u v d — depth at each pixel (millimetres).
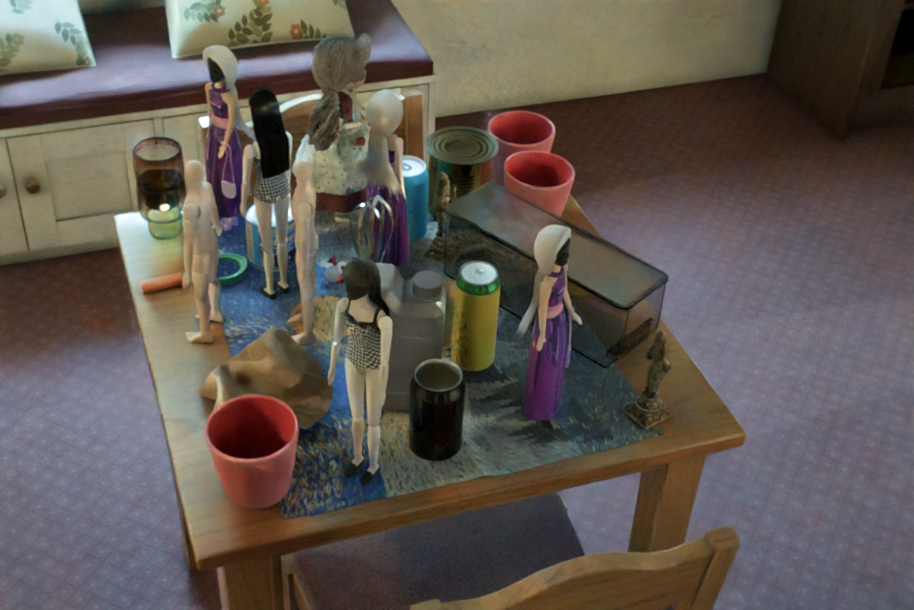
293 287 1788
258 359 1599
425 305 1495
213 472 1504
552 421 1585
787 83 3846
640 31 3701
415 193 1818
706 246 3206
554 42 3626
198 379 1630
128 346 2804
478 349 1634
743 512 2501
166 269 1809
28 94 2757
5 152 2781
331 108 1728
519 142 2041
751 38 3856
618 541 2427
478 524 1836
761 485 2561
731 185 3436
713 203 3362
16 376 2710
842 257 3197
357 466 1509
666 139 3609
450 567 1762
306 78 2919
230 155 1783
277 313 1741
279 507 1466
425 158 3169
